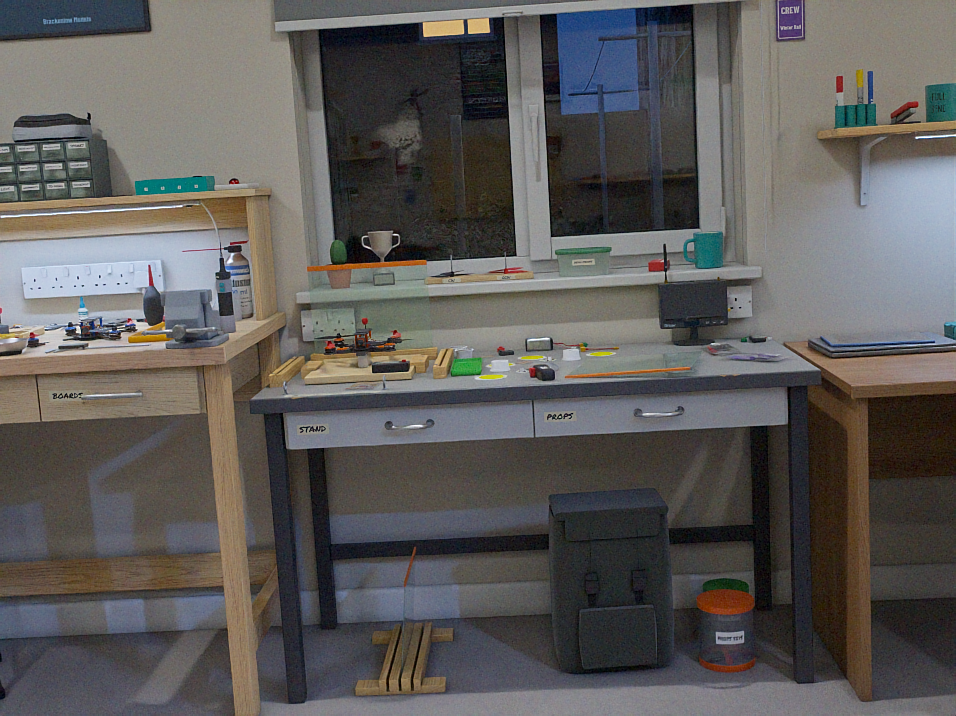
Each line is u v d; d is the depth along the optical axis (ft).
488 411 9.217
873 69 10.541
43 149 10.389
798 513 9.308
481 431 9.242
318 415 9.273
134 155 10.899
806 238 10.777
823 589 10.164
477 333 11.018
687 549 11.241
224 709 9.677
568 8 10.478
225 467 9.091
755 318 10.900
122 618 11.507
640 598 9.794
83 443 11.315
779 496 11.133
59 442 11.322
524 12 10.497
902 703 9.072
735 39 10.812
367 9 10.571
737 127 10.937
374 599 11.383
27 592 11.345
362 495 11.285
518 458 11.175
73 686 10.330
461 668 10.198
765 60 10.564
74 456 11.337
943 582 11.146
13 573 11.323
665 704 9.284
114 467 11.338
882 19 10.477
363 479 11.262
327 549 11.171
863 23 10.488
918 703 9.057
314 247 11.364
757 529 10.986
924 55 10.508
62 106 10.859
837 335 10.450
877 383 8.675
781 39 10.519
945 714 8.857
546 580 11.322
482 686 9.811
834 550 9.706
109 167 10.924
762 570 11.041
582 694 9.549
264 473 11.290
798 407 9.187
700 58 11.069
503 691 9.692
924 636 10.301
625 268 11.421
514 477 11.204
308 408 9.167
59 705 9.958
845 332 10.887
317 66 11.283
